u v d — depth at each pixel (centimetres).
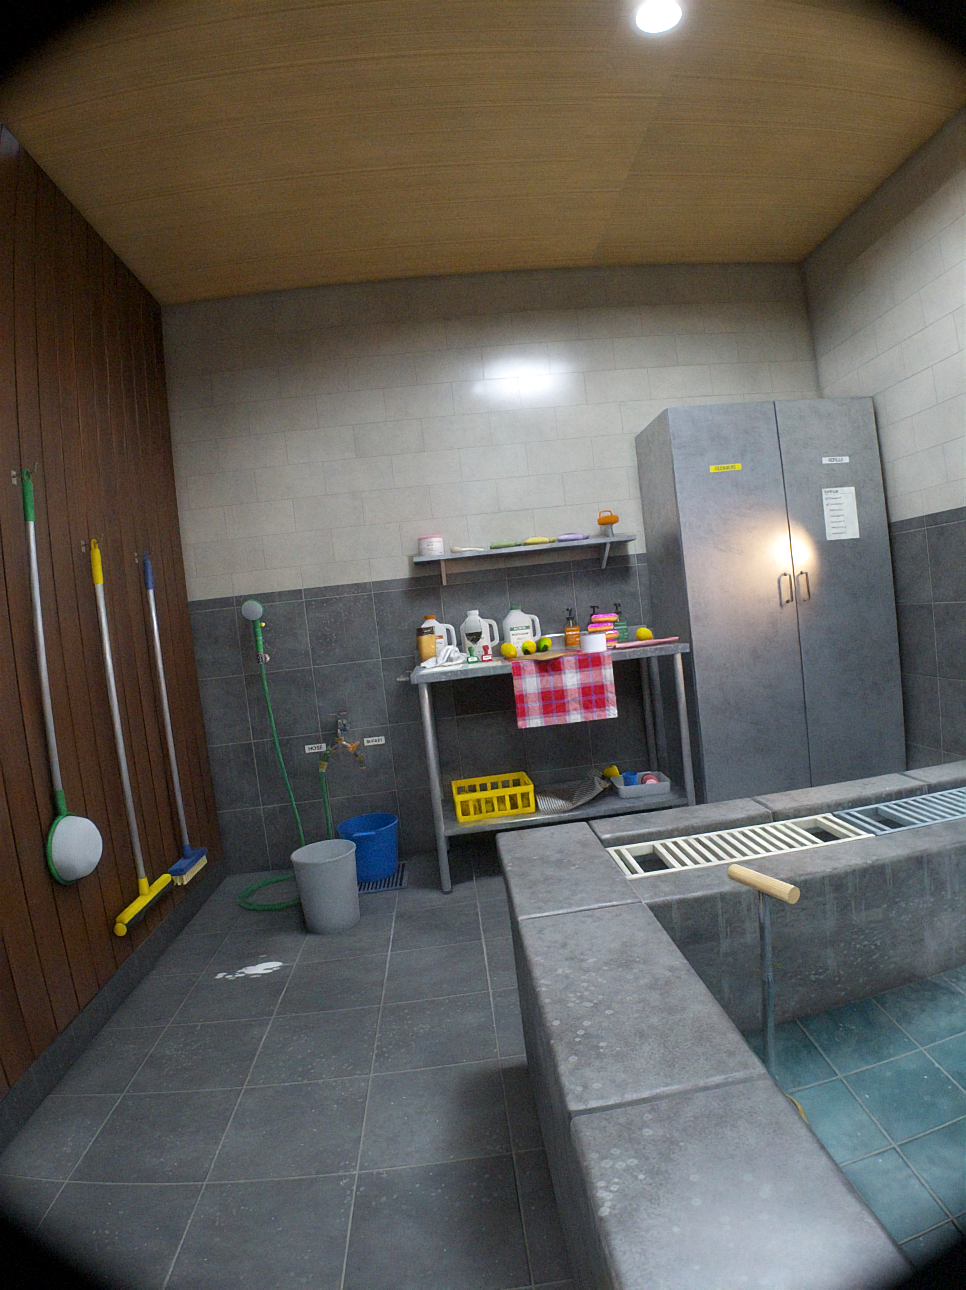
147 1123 130.5
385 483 288.6
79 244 203.0
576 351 293.3
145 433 253.0
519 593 295.0
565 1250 94.1
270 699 287.8
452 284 287.9
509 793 255.4
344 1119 130.7
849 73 172.5
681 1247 42.7
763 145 210.8
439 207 235.7
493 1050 150.8
